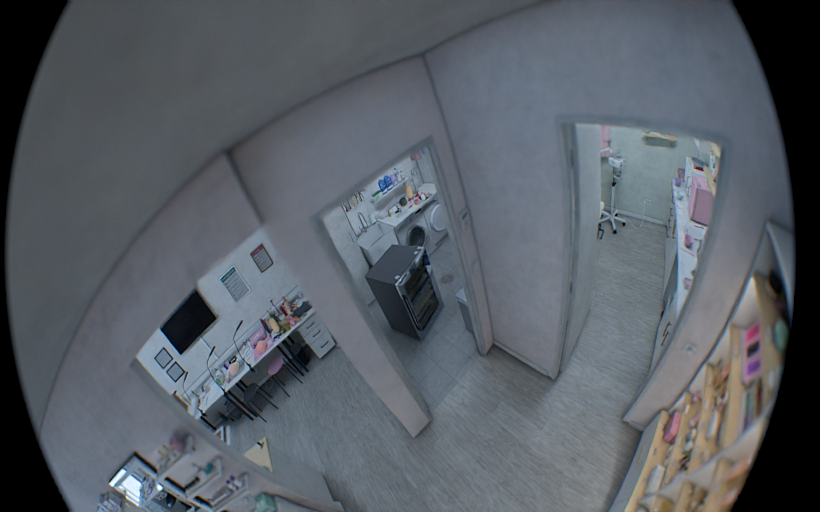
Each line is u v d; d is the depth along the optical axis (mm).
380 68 1192
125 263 570
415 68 1314
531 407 1849
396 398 1832
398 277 2699
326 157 1153
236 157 897
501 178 1409
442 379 2531
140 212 470
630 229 2577
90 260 273
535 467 1432
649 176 2166
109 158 162
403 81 1292
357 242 3738
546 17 652
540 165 1127
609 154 2585
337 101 1111
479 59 1053
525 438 1667
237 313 3160
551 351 1784
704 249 459
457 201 1749
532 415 1789
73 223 132
